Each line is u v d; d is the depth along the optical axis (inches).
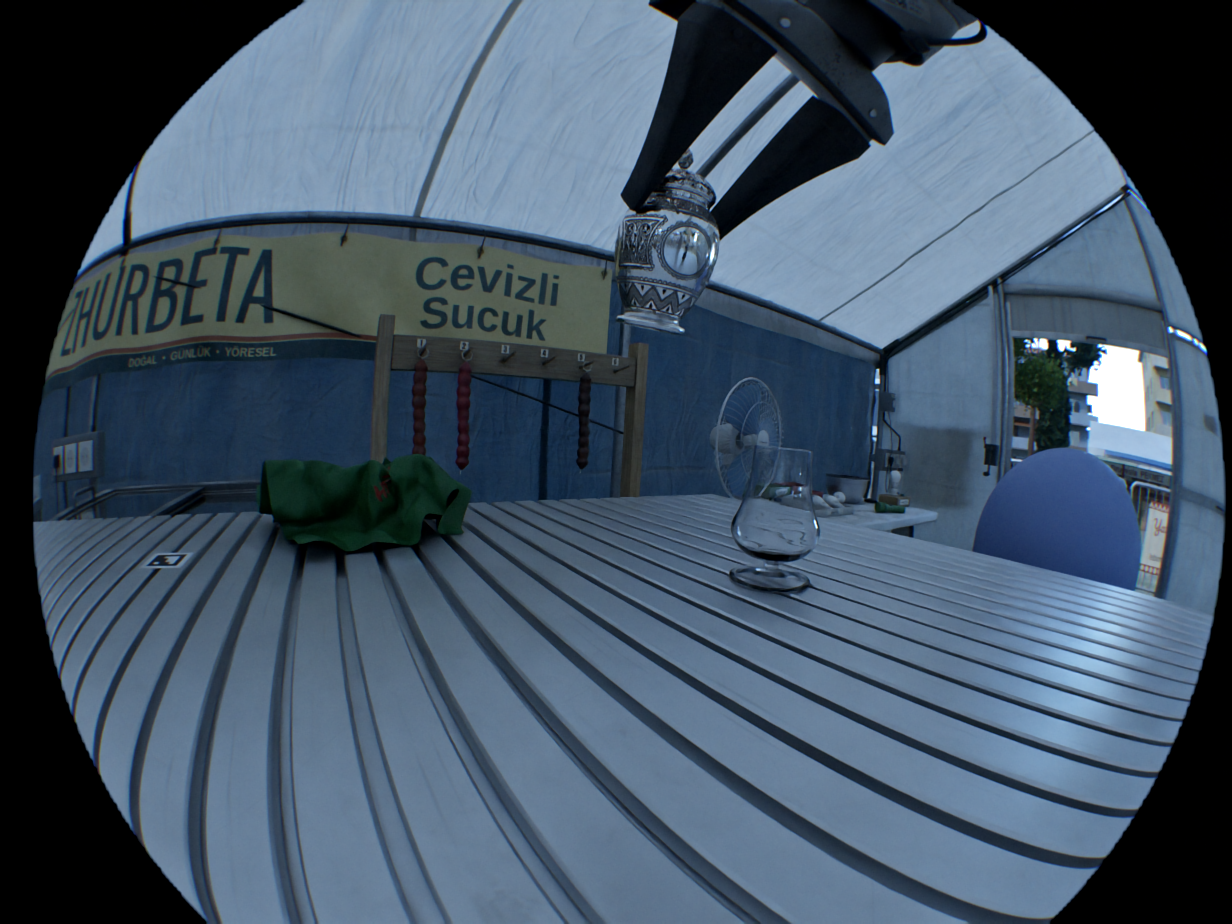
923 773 5.31
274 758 4.83
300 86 23.08
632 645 10.53
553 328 61.30
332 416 50.82
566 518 23.62
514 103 37.12
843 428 107.90
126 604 7.06
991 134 37.67
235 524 16.49
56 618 3.59
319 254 42.71
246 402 44.17
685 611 12.18
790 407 95.90
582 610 12.38
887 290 83.56
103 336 25.23
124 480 34.41
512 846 4.31
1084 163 34.32
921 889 3.27
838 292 82.69
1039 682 7.32
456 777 5.34
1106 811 2.58
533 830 4.64
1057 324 68.19
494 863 3.96
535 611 11.55
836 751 6.20
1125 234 41.18
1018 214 57.47
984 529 31.12
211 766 3.83
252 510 36.07
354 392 52.31
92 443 24.15
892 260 73.03
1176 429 41.09
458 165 43.61
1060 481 24.38
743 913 3.74
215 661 6.41
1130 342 50.78
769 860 4.15
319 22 15.08
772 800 5.35
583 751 6.54
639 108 41.53
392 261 47.81
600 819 4.90
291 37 14.75
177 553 11.46
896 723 6.76
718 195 57.08
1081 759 4.30
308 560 13.35
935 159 46.03
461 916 3.11
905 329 101.28
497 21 25.62
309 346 44.96
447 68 29.79
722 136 46.91
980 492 91.62
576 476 70.76
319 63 21.56
